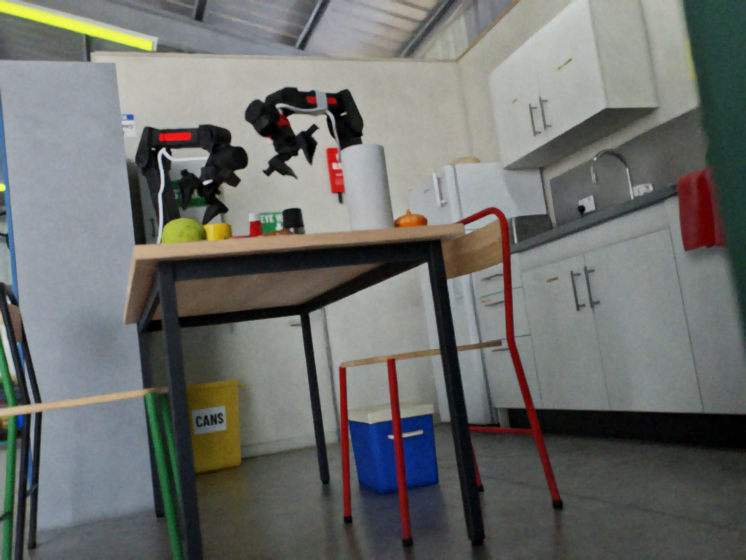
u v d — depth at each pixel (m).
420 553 1.666
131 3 6.062
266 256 1.602
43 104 2.889
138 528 2.479
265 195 4.428
